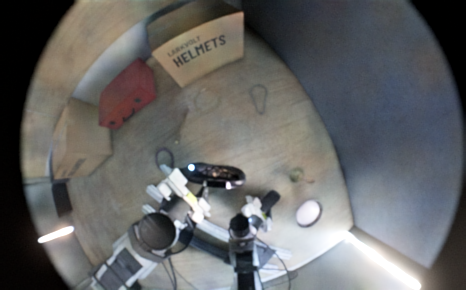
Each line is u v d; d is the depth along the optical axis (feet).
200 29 1.013
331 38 0.834
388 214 0.835
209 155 1.832
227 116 1.873
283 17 1.172
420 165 0.394
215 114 1.875
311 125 1.864
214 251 1.594
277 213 1.767
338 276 0.992
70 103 0.771
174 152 1.835
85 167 1.392
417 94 0.296
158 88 1.923
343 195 1.775
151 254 0.343
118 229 1.697
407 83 0.351
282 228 1.746
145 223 0.382
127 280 0.262
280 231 1.742
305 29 1.046
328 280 1.034
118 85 1.399
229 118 1.870
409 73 0.292
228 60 1.864
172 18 0.987
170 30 0.960
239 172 1.240
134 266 0.310
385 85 0.578
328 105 1.557
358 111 1.063
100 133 1.552
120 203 1.755
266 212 1.541
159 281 1.591
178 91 1.911
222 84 1.913
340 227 1.724
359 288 0.549
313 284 1.118
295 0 0.779
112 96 1.384
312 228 1.737
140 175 1.805
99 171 1.801
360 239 1.297
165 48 1.002
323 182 1.798
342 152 1.667
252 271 0.708
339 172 1.807
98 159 1.559
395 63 0.373
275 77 1.924
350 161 1.530
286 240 1.726
